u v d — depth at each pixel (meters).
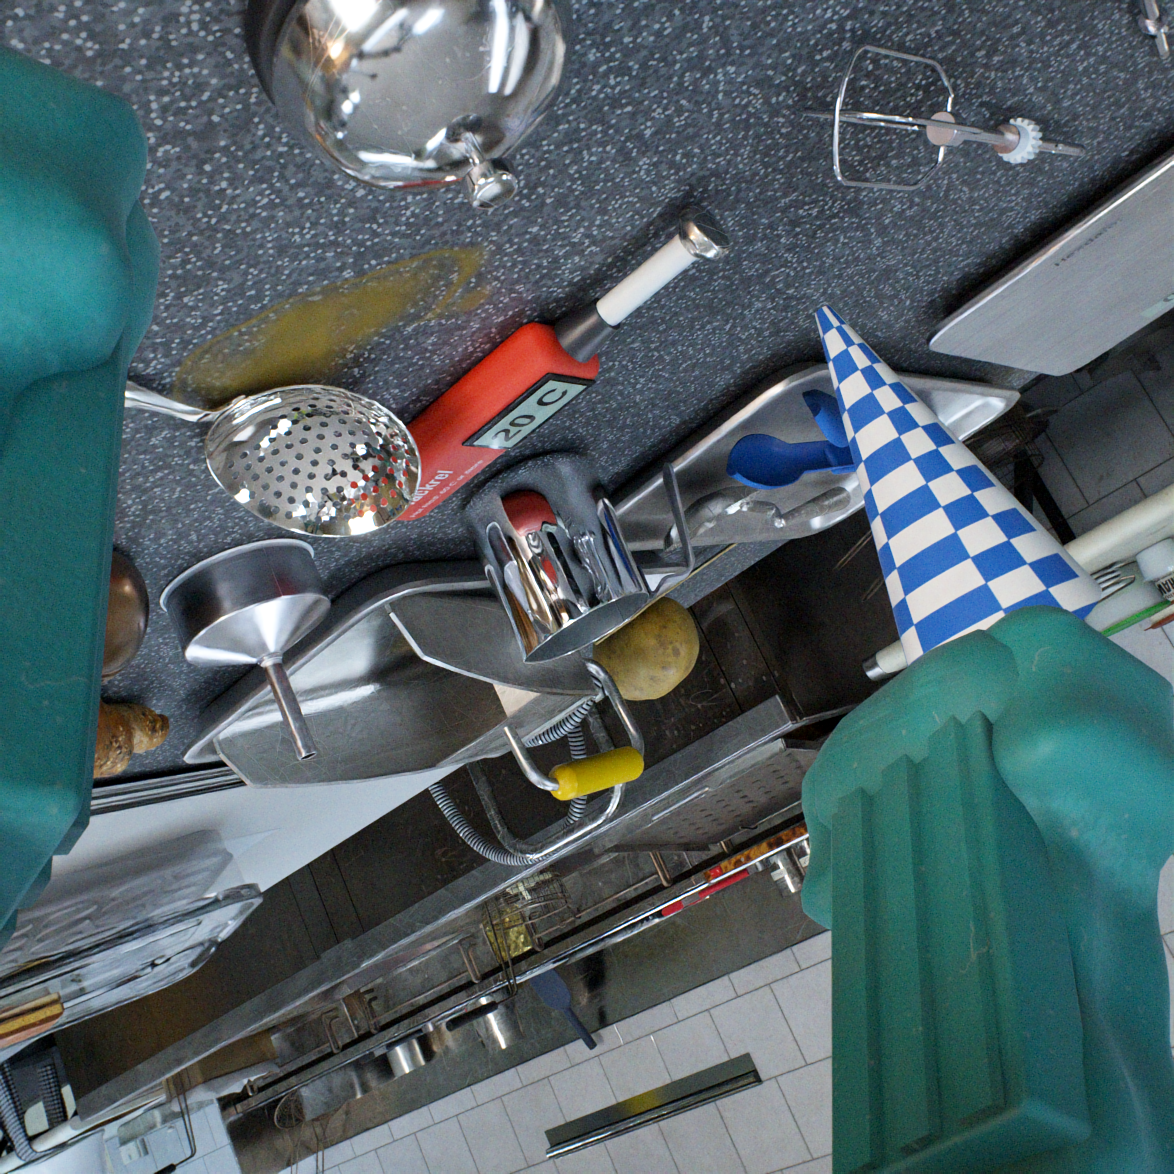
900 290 0.687
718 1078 3.272
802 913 3.084
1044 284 0.720
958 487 0.539
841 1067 0.084
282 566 0.624
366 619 0.783
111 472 0.060
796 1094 3.142
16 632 0.052
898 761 0.097
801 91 0.470
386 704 0.904
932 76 0.500
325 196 0.407
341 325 0.478
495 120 0.324
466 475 0.592
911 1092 0.077
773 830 2.910
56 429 0.060
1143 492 2.585
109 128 0.065
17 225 0.058
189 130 0.355
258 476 0.561
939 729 0.094
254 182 0.386
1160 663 2.581
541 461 0.666
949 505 0.535
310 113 0.320
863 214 0.584
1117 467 2.611
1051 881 0.084
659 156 0.468
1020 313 0.748
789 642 2.316
